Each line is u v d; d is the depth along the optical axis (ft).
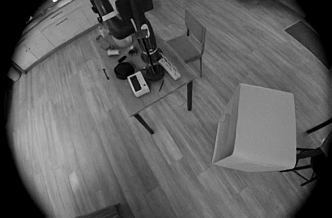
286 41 7.232
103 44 4.929
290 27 7.654
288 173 4.711
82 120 6.650
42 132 6.655
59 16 7.616
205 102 6.287
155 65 4.147
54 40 8.499
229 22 8.278
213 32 8.038
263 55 6.987
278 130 2.707
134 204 4.948
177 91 6.687
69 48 9.137
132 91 4.005
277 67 6.601
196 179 5.078
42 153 6.176
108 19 3.235
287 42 7.201
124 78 4.176
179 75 3.941
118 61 4.516
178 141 5.723
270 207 4.354
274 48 7.105
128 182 5.294
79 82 7.681
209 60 7.217
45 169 5.831
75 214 4.943
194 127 5.883
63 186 5.449
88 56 8.478
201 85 6.667
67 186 5.437
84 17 8.537
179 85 3.904
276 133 2.689
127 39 4.595
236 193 4.717
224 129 4.680
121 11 3.047
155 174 5.312
